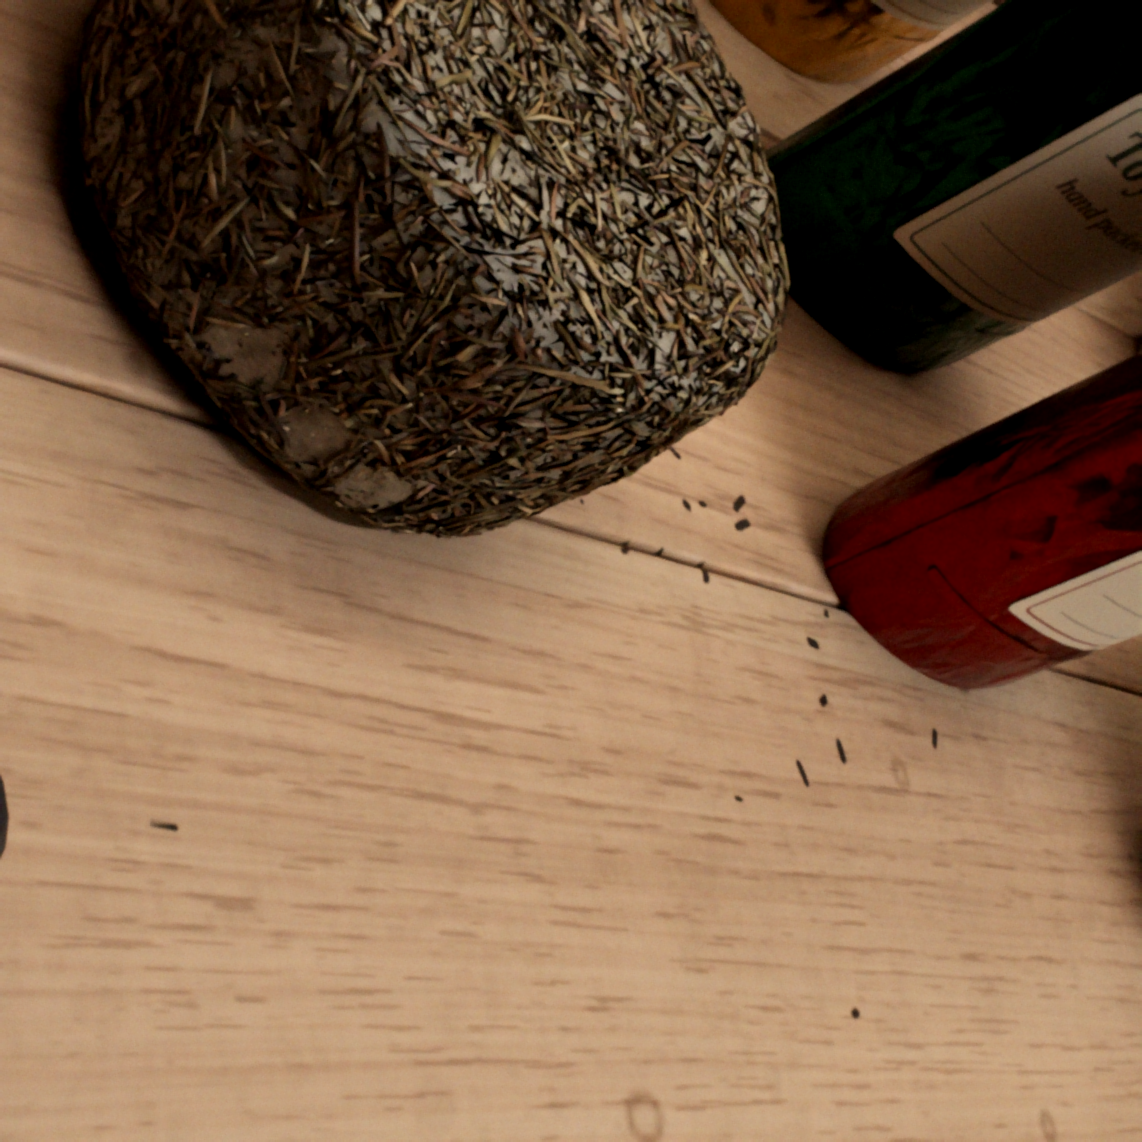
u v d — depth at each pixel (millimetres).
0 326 274
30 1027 236
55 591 264
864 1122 351
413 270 266
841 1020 357
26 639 257
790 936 356
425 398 278
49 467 271
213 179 270
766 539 401
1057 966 422
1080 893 442
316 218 266
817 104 497
